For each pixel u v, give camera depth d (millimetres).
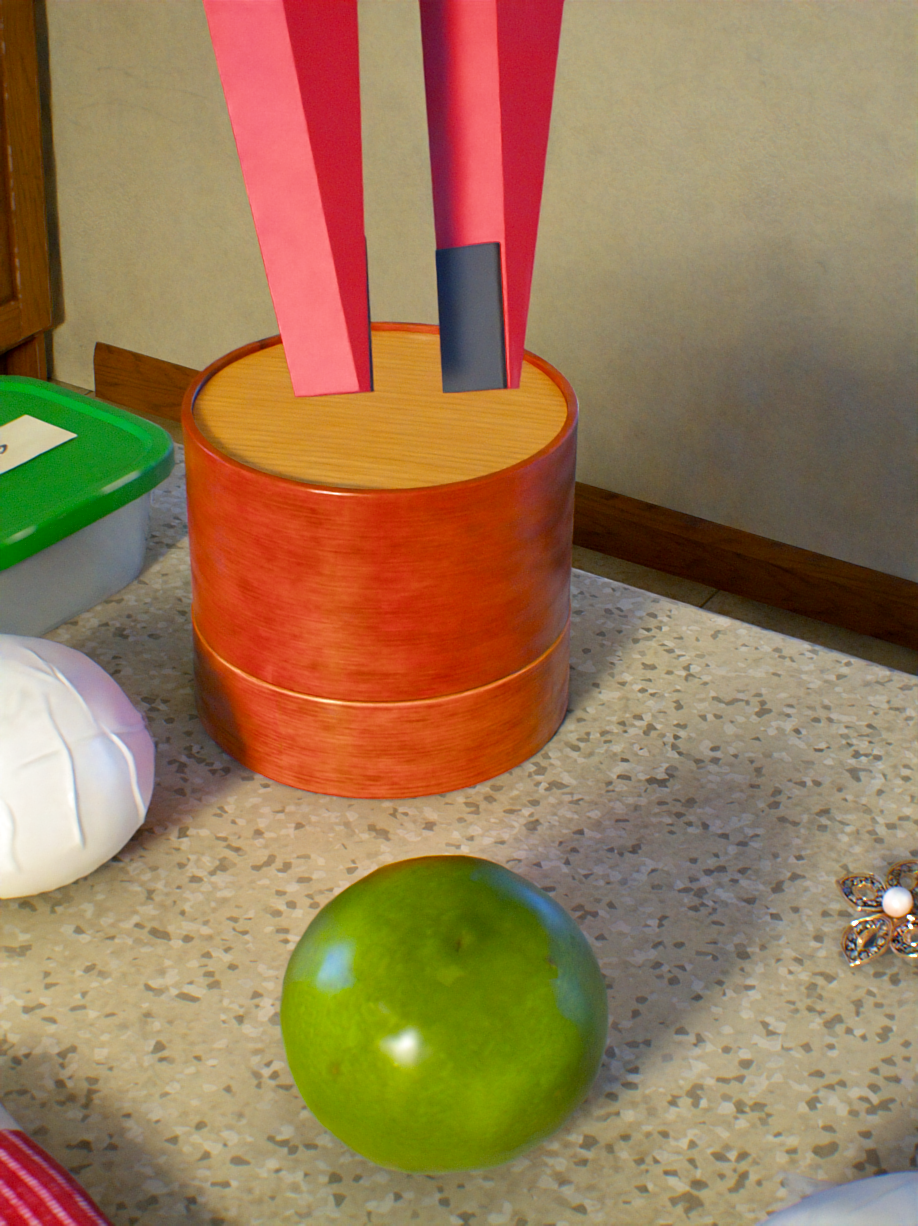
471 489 582
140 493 698
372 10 2471
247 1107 513
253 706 622
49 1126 506
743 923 574
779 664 683
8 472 697
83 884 587
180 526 758
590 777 632
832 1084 519
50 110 2801
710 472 2476
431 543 586
